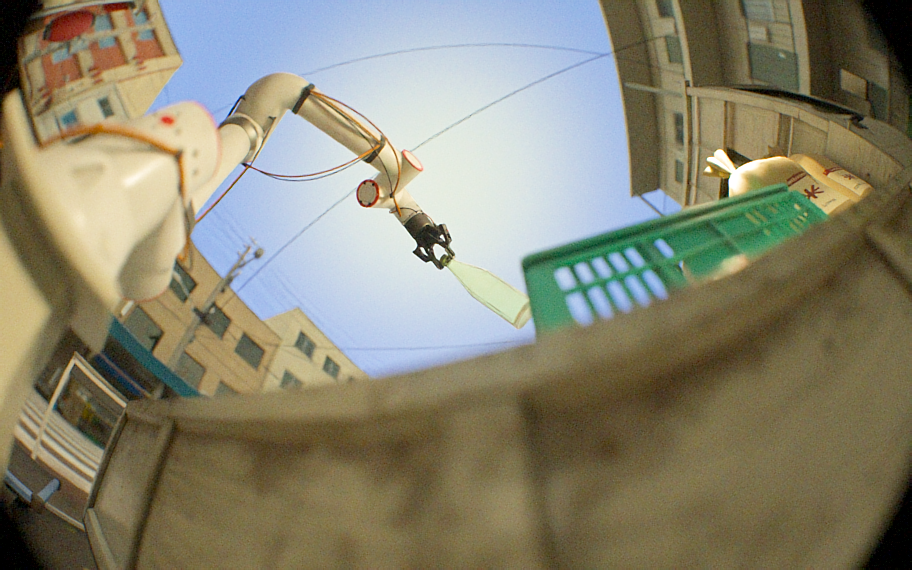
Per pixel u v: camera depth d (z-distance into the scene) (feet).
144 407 0.841
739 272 0.368
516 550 0.232
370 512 0.355
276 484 0.432
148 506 0.383
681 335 0.355
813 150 1.072
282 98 1.478
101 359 10.335
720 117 2.449
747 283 0.343
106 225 0.317
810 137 1.044
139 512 0.334
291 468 0.459
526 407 0.411
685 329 0.356
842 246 0.223
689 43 10.178
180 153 0.539
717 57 10.153
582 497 0.283
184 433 0.647
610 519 0.243
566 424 0.376
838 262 0.232
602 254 0.969
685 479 0.232
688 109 2.958
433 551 0.284
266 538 0.330
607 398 0.378
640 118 23.133
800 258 0.293
